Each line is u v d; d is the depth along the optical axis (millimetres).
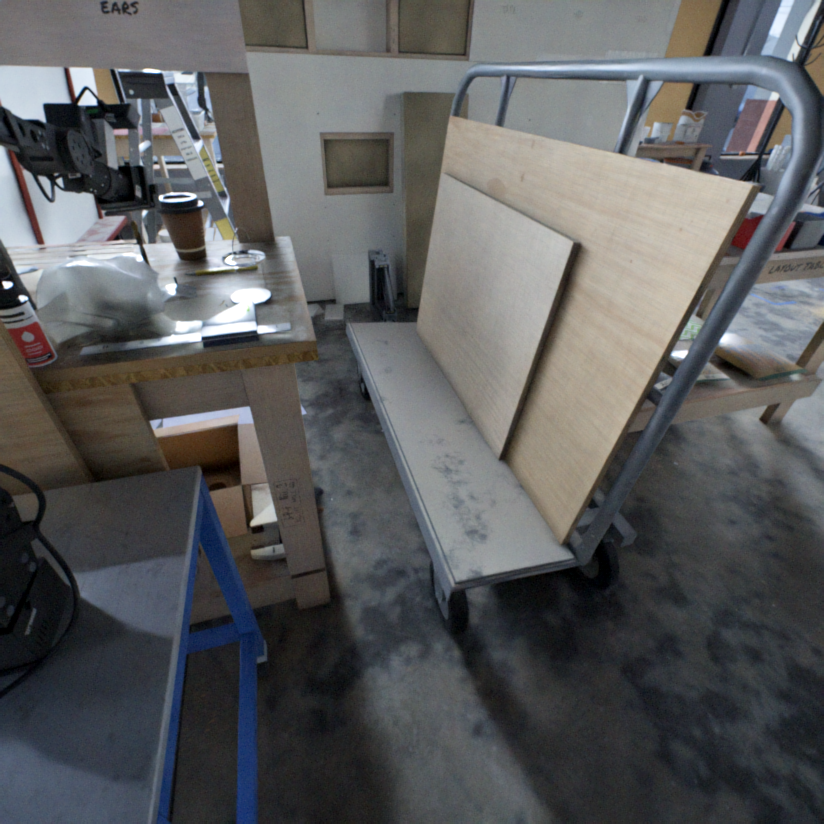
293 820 860
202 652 1102
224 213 2308
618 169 793
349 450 1705
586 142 2678
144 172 810
